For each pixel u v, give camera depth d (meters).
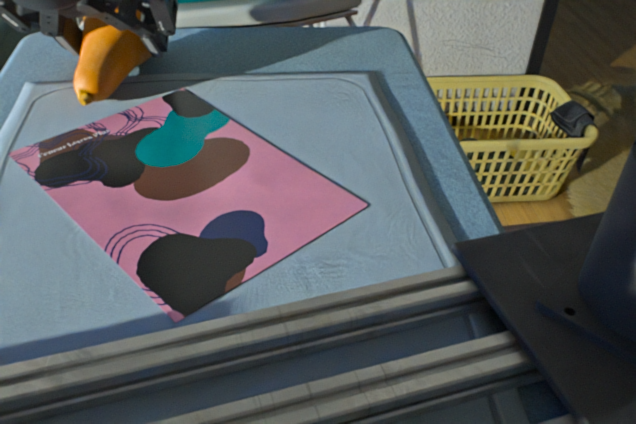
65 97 0.508
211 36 0.612
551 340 0.291
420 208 0.406
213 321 0.303
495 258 0.334
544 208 1.854
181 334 0.296
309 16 0.678
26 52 0.574
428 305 0.319
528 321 0.300
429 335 0.324
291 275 0.357
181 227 0.386
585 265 0.305
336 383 0.277
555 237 0.348
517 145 1.694
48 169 0.429
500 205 1.860
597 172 1.934
